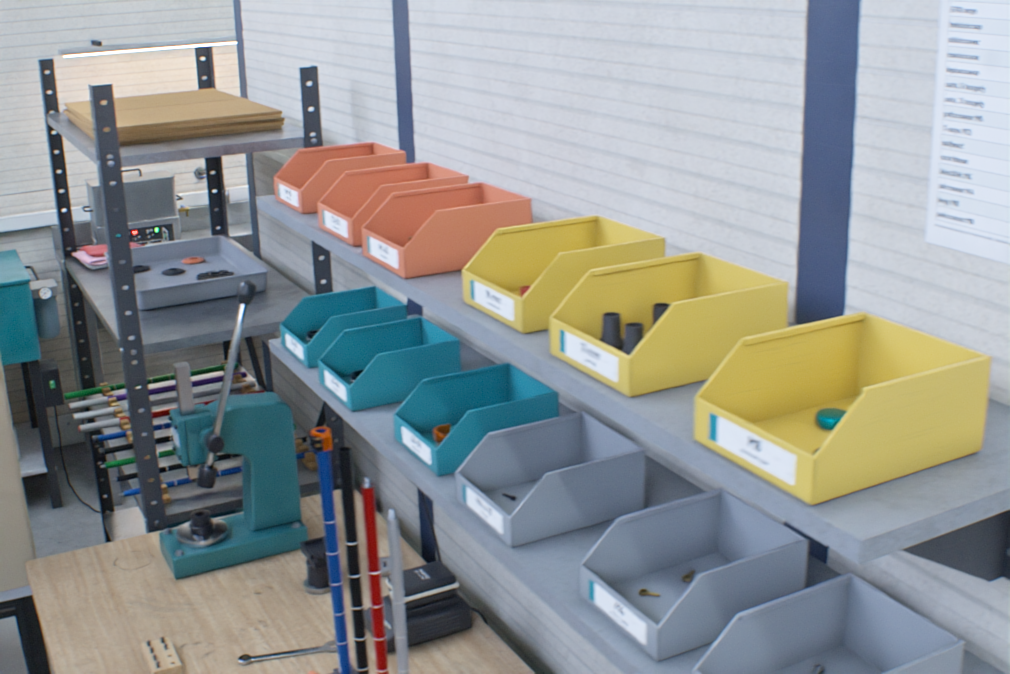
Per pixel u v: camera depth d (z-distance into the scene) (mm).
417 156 2173
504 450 1523
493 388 1761
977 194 1049
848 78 1170
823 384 1057
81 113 2578
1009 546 1078
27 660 2380
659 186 1500
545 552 1375
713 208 1408
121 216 2229
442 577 1971
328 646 1946
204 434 2142
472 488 1458
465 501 1484
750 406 1020
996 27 997
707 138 1394
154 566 2225
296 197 1937
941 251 1101
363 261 1641
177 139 2391
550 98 1707
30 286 4222
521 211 1579
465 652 1933
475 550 2240
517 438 1528
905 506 872
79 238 4815
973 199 1054
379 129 2317
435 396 1716
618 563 1288
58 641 1971
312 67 2336
